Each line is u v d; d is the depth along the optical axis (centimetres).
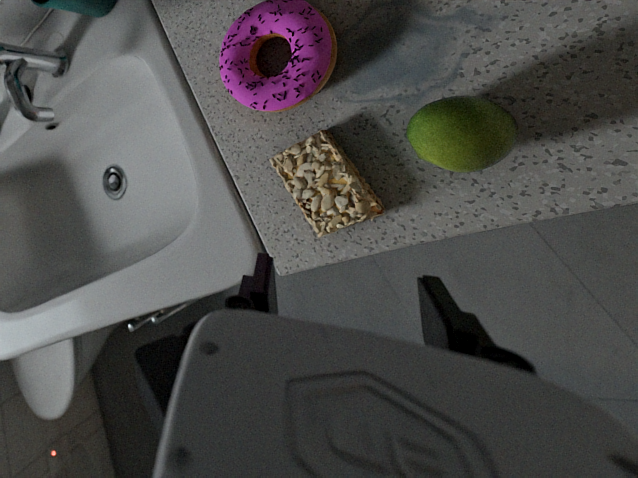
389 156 33.9
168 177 66.7
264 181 40.7
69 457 161.9
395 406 11.0
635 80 26.8
